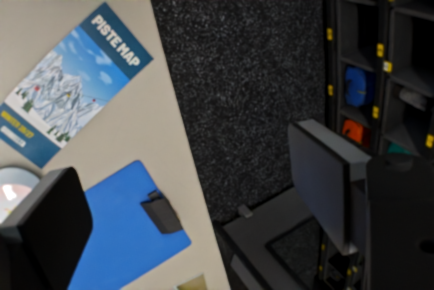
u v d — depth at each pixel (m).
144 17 0.386
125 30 0.380
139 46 0.397
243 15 1.264
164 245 0.580
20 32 0.324
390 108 1.340
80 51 0.366
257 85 1.460
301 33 1.438
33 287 0.060
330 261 1.386
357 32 1.437
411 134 1.362
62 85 0.374
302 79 1.571
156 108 0.453
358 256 1.371
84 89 0.389
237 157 1.606
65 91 0.379
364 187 0.059
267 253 1.514
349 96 1.543
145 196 0.510
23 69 0.345
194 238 0.613
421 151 1.262
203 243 0.632
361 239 0.061
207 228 0.616
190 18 1.172
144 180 0.495
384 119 1.366
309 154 0.081
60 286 0.069
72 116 0.398
